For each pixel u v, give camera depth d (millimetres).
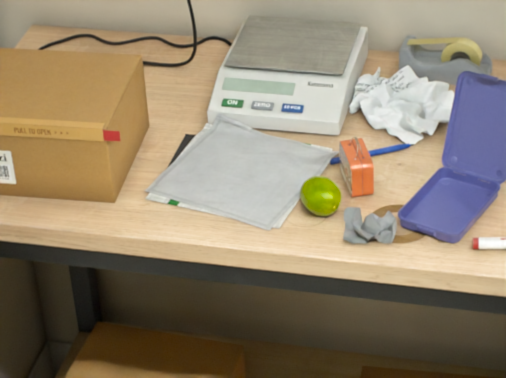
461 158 2241
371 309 2934
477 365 2950
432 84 2426
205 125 2414
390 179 2266
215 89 2424
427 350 2959
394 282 2109
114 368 2769
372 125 2378
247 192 2250
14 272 2987
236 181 2274
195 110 2462
